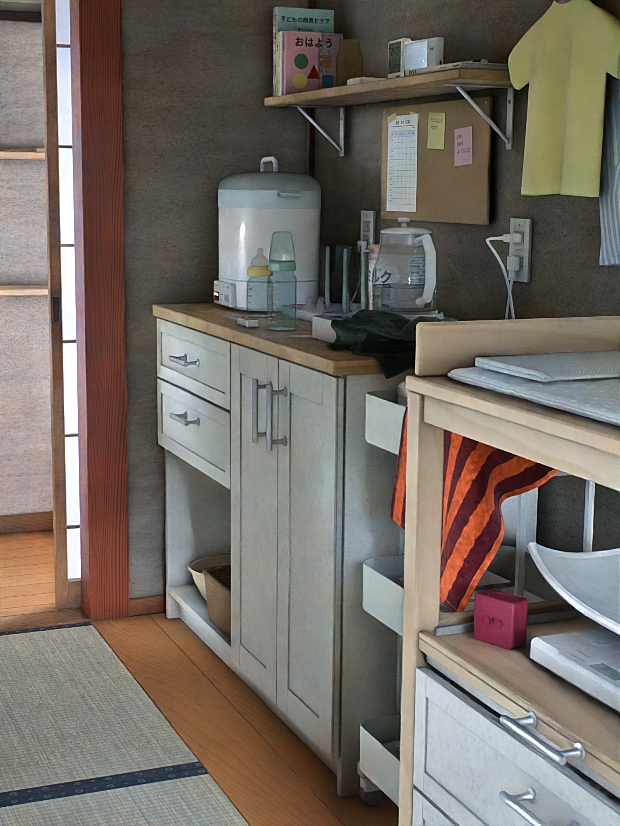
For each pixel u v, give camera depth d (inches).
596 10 86.23
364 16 126.22
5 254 166.57
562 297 98.07
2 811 96.27
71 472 140.56
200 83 134.08
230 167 136.64
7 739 108.71
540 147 92.03
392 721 97.04
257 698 117.80
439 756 73.74
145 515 139.19
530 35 93.04
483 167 105.63
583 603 69.11
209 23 133.45
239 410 112.52
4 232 166.09
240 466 113.31
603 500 94.72
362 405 94.38
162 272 135.71
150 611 140.64
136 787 100.30
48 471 173.03
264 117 137.15
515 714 65.82
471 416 68.38
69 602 141.58
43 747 107.24
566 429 59.69
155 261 135.26
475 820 69.99
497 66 97.55
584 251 95.17
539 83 91.69
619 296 91.63
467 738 70.63
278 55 127.98
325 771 103.27
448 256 113.70
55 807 96.96
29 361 169.83
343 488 95.17
